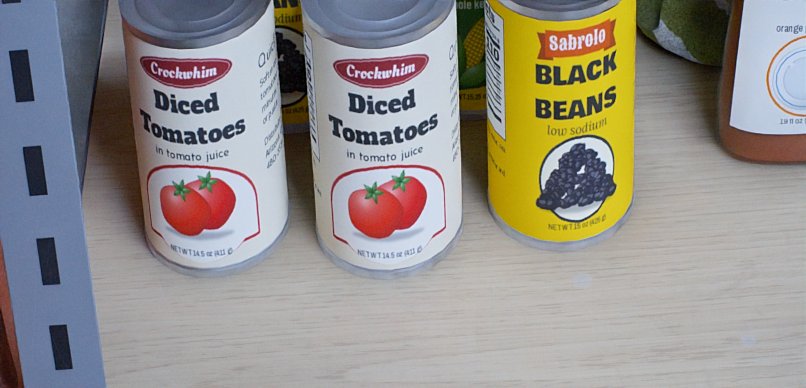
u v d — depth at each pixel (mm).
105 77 1147
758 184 1048
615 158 1005
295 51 1077
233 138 985
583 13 956
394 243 1001
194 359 976
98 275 1024
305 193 1062
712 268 1003
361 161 980
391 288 1005
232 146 987
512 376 956
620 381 949
